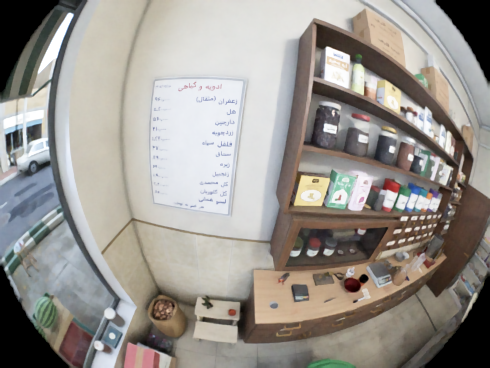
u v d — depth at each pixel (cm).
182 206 91.3
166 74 66.1
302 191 72.4
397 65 41.1
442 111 45.9
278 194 82.5
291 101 72.2
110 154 69.5
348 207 77.0
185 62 64.3
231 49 62.6
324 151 60.4
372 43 41.8
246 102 72.8
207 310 109.4
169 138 77.4
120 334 51.6
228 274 115.0
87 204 53.3
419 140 74.7
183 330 103.9
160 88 67.7
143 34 54.5
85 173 51.3
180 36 58.1
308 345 98.0
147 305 101.9
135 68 62.8
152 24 52.4
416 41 40.2
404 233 81.9
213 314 106.5
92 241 57.0
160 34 56.2
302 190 72.2
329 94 63.9
